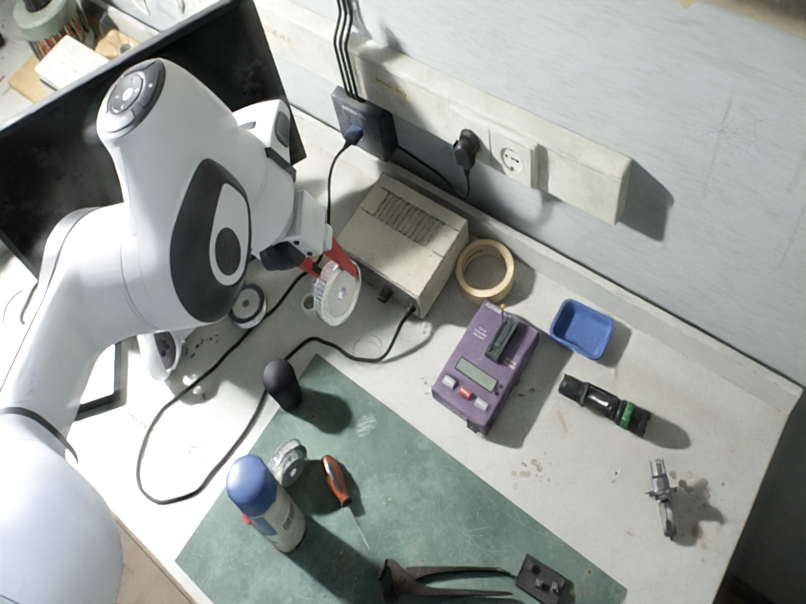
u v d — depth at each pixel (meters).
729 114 0.763
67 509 0.410
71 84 0.976
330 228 0.739
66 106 0.985
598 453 1.007
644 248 1.008
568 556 0.949
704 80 0.755
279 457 1.020
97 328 0.577
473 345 1.082
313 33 1.140
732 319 0.985
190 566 1.042
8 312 1.341
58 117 0.990
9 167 1.004
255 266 1.281
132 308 0.549
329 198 1.229
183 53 1.014
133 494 1.116
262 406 1.145
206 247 0.529
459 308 1.159
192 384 1.183
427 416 1.082
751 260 0.886
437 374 1.112
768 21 0.661
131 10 1.654
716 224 0.885
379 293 1.203
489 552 0.970
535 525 0.975
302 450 1.051
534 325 1.119
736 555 1.477
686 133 0.820
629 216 0.983
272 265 0.712
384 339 1.159
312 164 1.370
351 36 1.112
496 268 1.182
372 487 1.044
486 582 0.953
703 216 0.890
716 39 0.713
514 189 1.119
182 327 0.564
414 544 0.994
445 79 1.030
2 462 0.427
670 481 0.971
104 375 1.199
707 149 0.815
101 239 0.551
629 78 0.821
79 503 0.419
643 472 0.983
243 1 1.003
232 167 0.586
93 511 0.426
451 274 1.182
